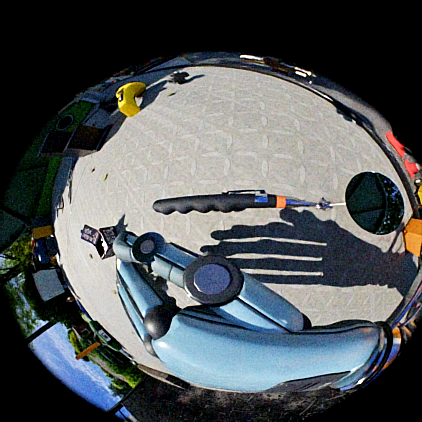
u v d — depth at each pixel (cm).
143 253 5.8
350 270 12.5
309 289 15.1
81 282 49.1
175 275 5.4
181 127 14.3
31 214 46.4
